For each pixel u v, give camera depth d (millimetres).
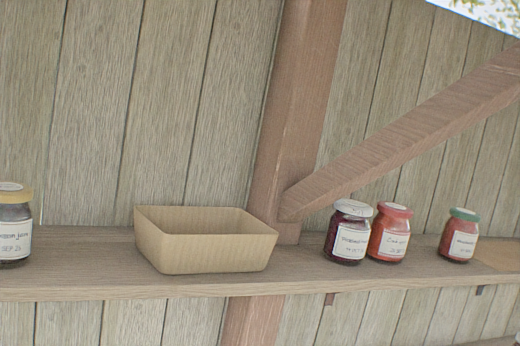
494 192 1356
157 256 806
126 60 877
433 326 1429
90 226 944
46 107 852
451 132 698
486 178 1325
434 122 691
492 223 1394
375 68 1077
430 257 1122
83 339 1019
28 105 839
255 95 993
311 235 1115
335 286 910
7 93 819
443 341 1473
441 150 1227
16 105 831
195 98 949
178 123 952
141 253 871
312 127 974
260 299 1057
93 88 872
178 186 993
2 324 943
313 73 937
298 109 950
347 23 1016
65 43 828
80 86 862
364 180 842
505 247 1321
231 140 1004
